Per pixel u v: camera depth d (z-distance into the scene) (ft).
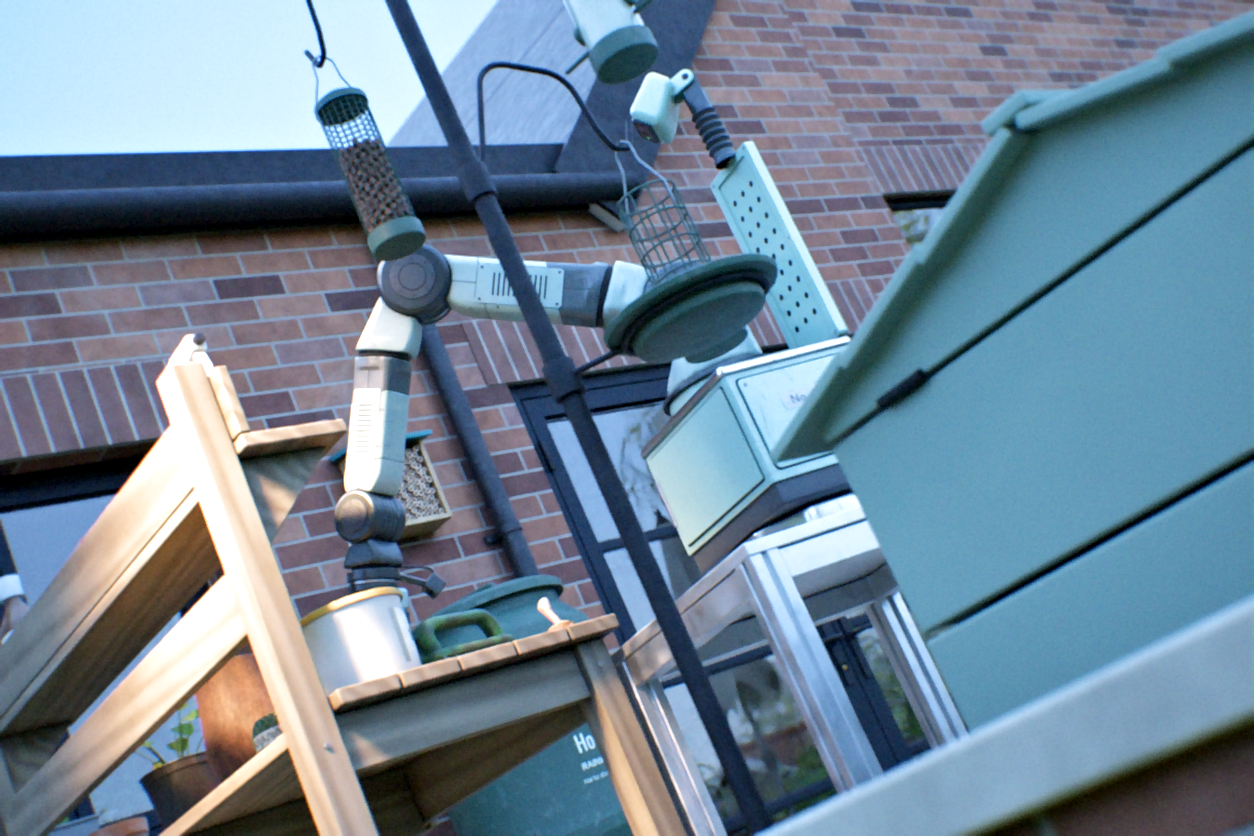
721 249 19.827
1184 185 3.687
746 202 7.383
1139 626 3.911
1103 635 3.987
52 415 13.869
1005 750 2.612
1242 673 2.295
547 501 16.430
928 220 24.574
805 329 7.221
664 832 6.738
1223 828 2.437
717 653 7.249
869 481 4.473
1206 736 2.357
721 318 5.667
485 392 16.667
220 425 6.498
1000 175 4.012
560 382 5.735
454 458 16.041
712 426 6.814
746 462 6.660
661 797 6.814
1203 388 3.716
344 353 15.913
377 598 6.605
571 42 23.824
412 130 38.967
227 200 15.463
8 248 14.420
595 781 12.784
